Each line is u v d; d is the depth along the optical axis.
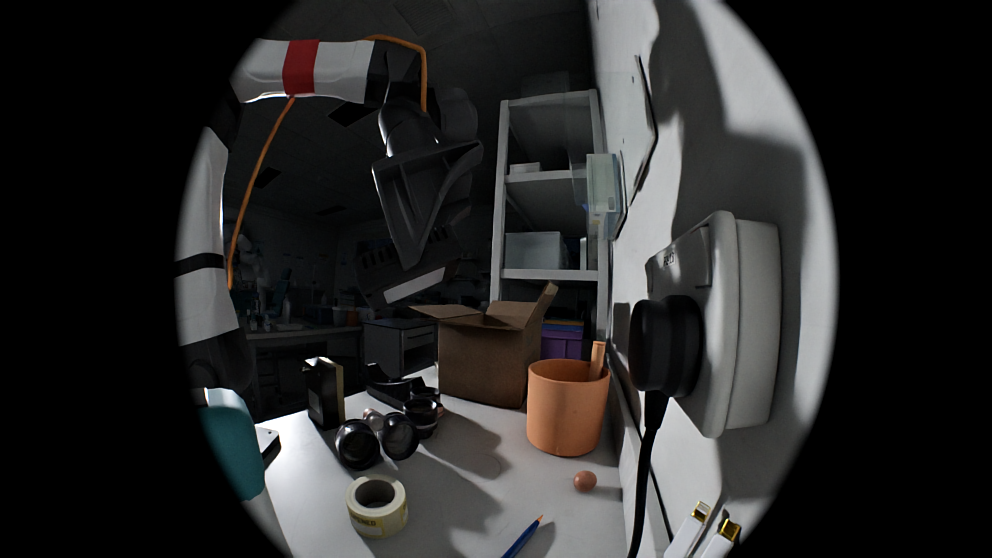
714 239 0.067
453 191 0.262
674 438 0.145
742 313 0.061
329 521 0.137
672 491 0.122
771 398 0.053
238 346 0.161
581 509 0.197
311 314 1.654
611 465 0.268
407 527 0.161
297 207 4.121
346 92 0.218
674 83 0.136
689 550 0.056
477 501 0.211
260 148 1.901
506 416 0.424
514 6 0.968
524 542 0.154
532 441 0.328
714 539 0.050
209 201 0.125
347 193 3.711
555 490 0.231
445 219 0.269
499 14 1.026
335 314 1.659
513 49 1.294
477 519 0.185
